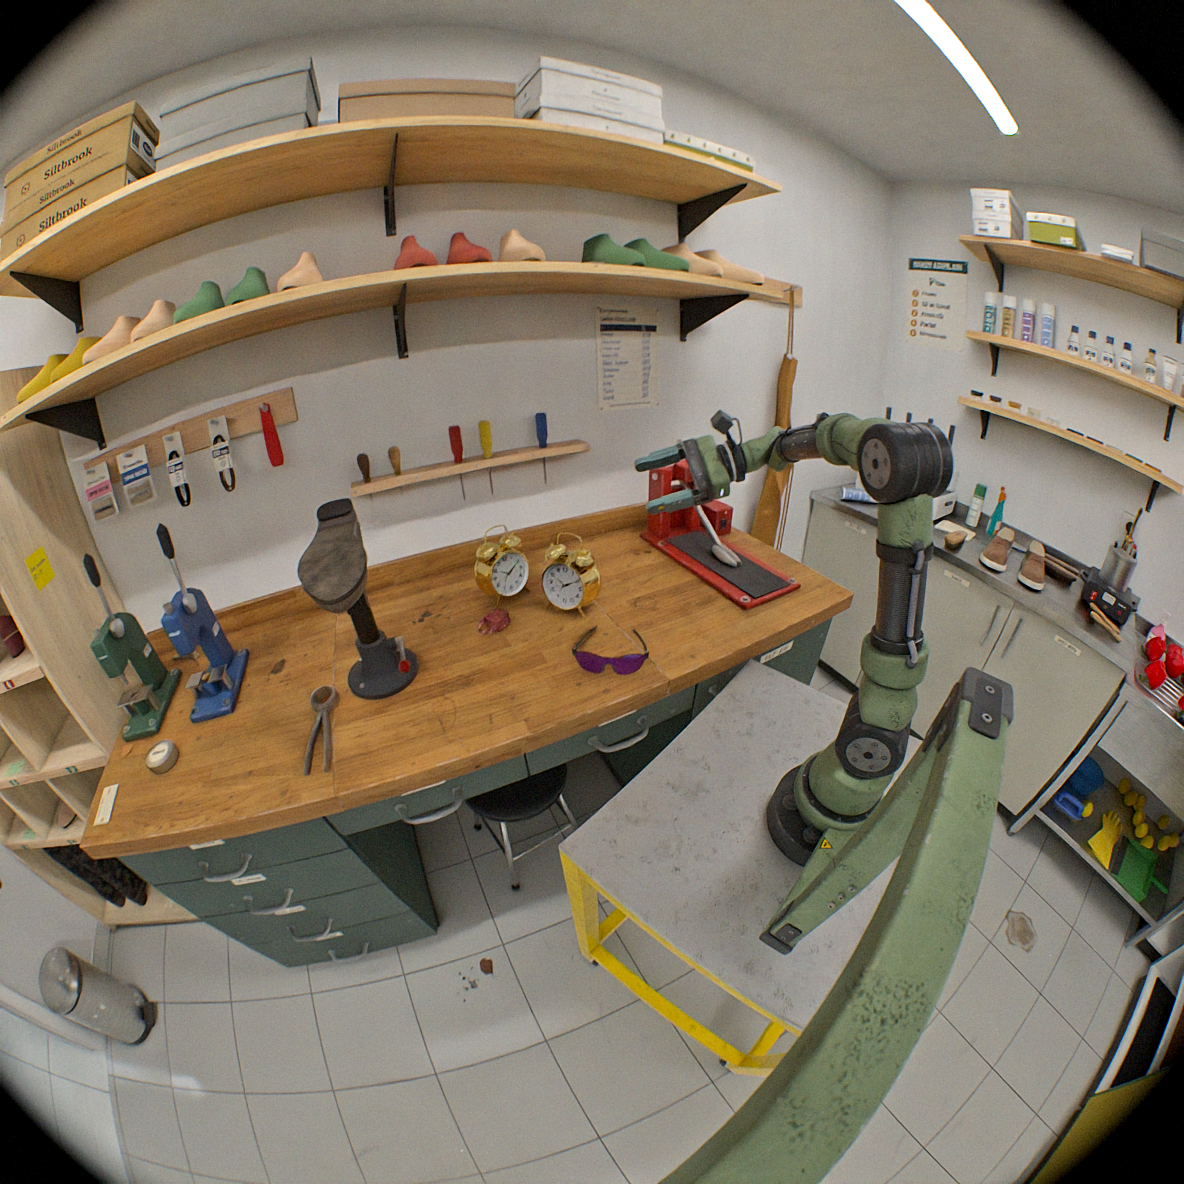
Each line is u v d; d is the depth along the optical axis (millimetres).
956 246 1020
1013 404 1040
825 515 1707
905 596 341
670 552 1163
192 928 862
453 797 711
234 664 794
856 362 1503
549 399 1079
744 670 846
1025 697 979
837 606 952
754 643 840
